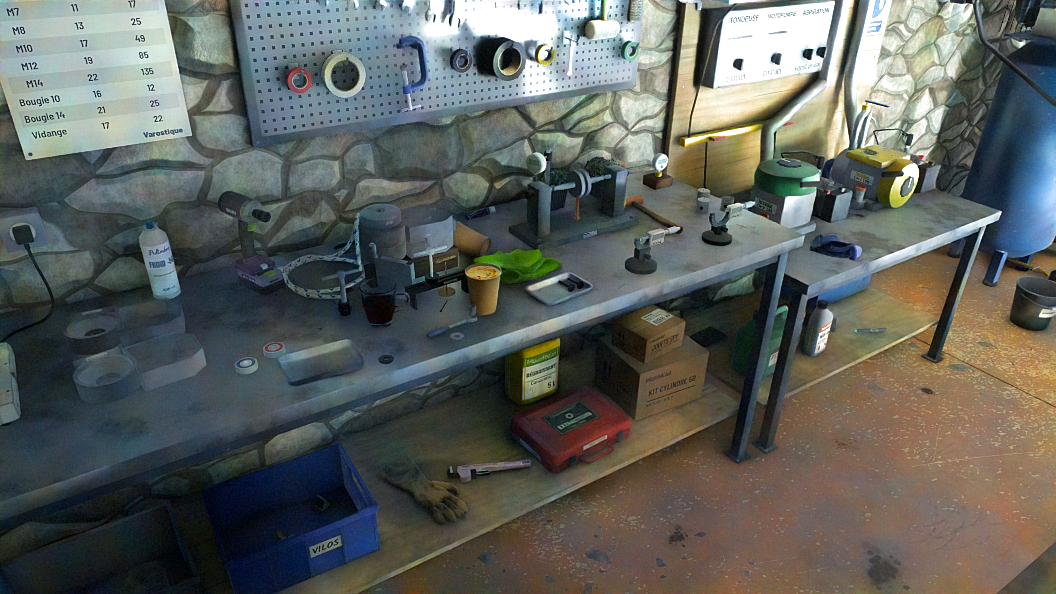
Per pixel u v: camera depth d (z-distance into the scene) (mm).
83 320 1705
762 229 2303
